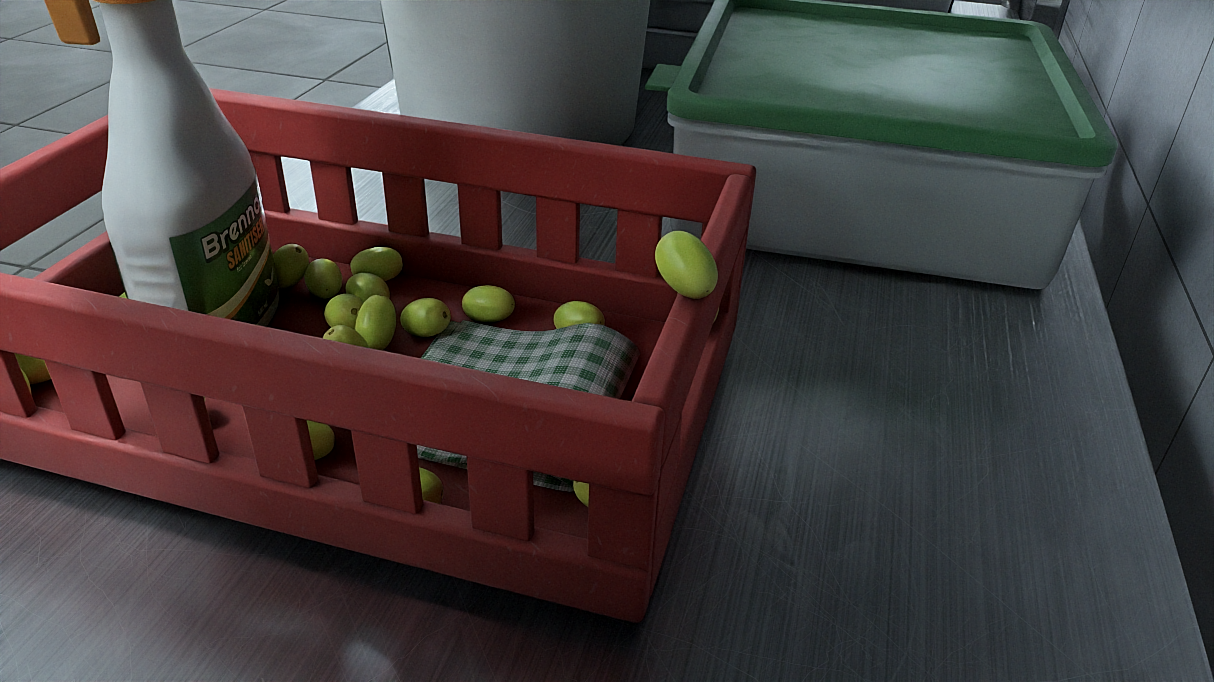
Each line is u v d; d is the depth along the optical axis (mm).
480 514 321
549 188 456
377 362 295
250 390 314
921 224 567
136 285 401
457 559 333
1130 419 444
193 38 1569
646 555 309
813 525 380
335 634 329
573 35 598
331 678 314
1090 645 335
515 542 322
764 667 323
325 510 339
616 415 278
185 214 387
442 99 627
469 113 625
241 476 344
